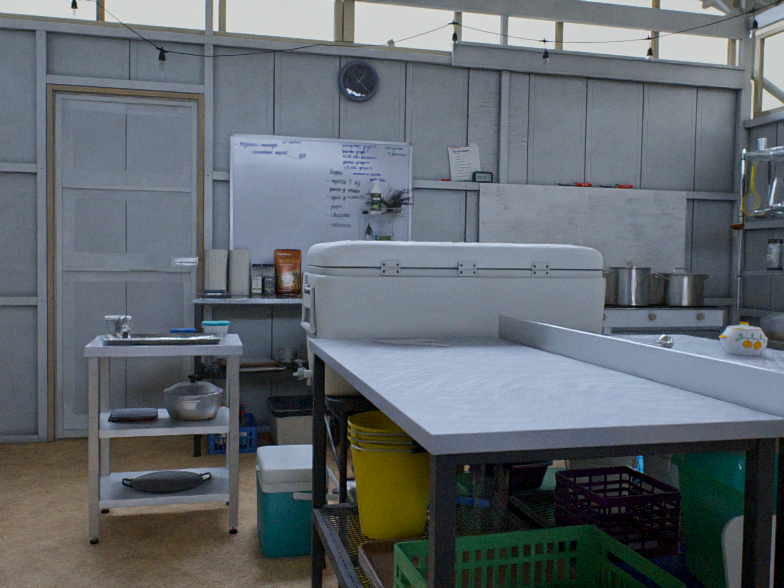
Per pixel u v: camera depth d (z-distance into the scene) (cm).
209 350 299.4
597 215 529.8
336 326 230.8
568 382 152.6
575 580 156.3
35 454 422.1
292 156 475.8
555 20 518.5
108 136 456.8
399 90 497.3
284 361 452.2
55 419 452.8
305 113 482.9
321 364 222.0
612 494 222.1
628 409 125.9
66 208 453.0
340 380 233.1
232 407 303.8
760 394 127.8
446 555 108.5
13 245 444.9
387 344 213.8
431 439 106.2
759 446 120.8
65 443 447.4
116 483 316.3
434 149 504.9
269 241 474.9
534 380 154.4
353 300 231.0
